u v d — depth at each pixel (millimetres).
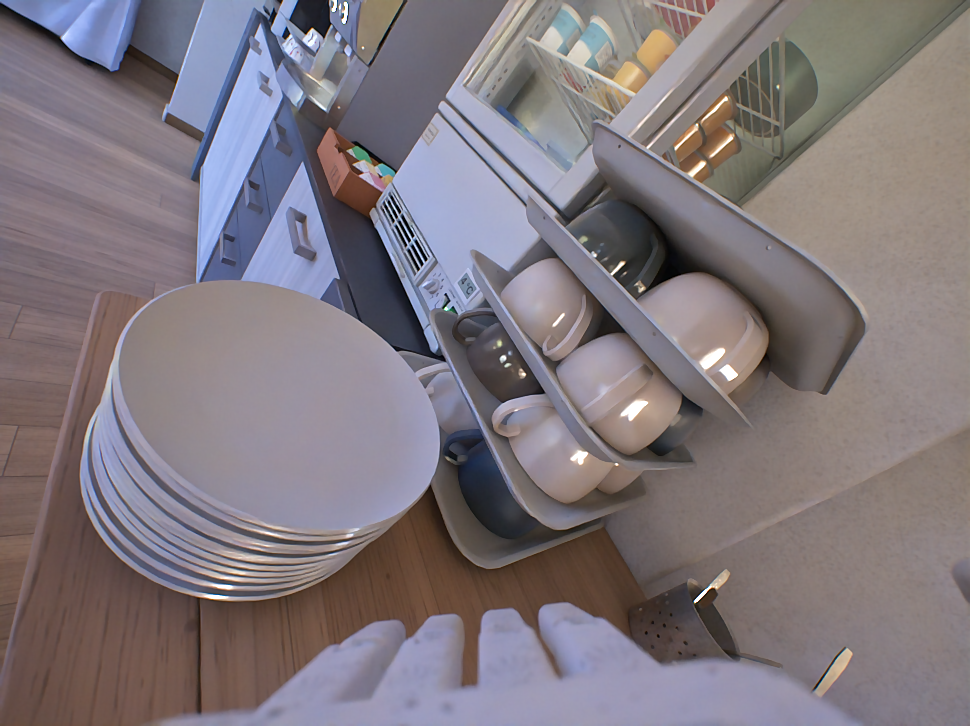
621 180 335
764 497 490
